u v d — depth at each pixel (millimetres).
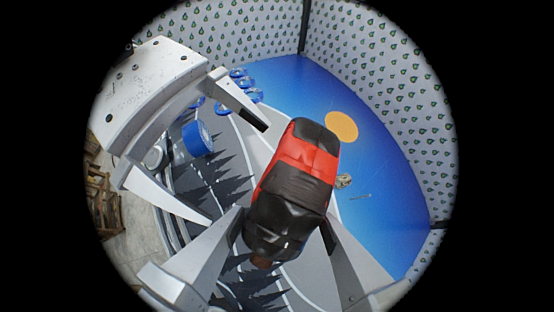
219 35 460
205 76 92
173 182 442
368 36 308
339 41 474
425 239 294
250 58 708
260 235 64
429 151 313
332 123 536
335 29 427
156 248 1018
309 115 550
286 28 566
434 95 187
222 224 67
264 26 511
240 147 493
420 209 366
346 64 554
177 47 64
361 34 331
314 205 68
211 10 293
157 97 58
